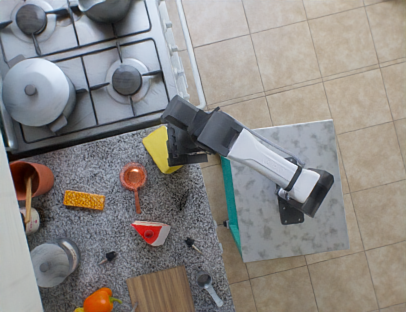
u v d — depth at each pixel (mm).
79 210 1323
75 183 1324
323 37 2220
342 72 2220
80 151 1325
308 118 2213
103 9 1223
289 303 2198
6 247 629
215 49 2216
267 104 2215
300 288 2200
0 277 592
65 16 1356
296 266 2202
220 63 2215
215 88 2213
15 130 1351
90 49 1355
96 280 1320
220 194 2205
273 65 2216
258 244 1326
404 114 2215
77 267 1320
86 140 1445
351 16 2222
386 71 2219
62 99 1215
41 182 1204
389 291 2202
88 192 1324
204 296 1321
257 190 1328
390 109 2217
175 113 867
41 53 1355
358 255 2204
